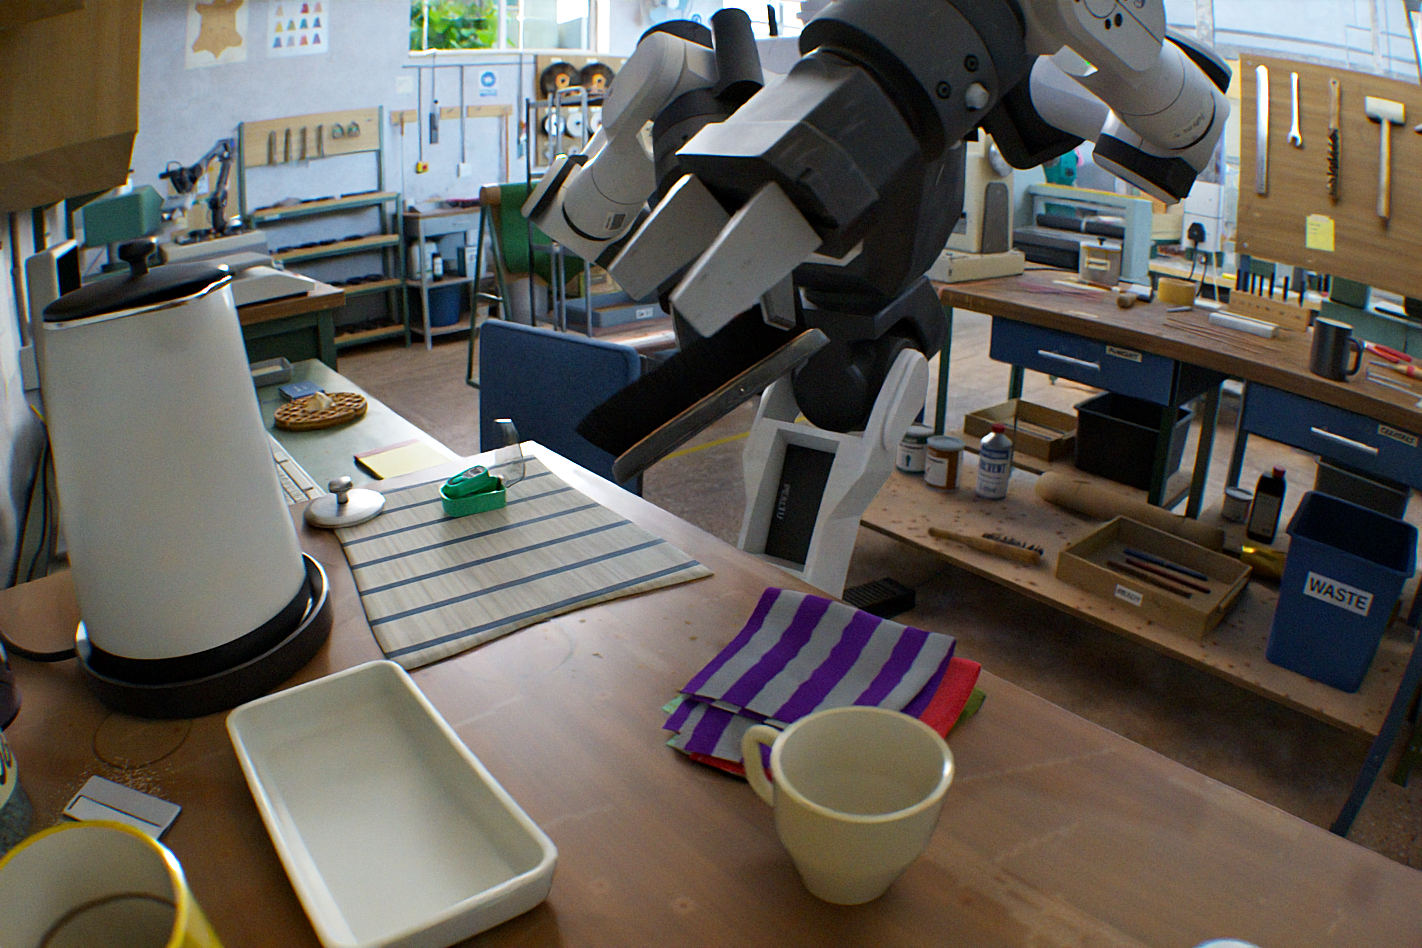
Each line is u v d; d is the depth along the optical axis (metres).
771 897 0.296
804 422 3.721
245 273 1.806
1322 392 1.156
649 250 0.385
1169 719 1.713
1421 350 1.545
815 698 0.390
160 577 0.358
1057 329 1.561
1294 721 1.630
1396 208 1.370
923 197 0.870
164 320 0.332
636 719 0.403
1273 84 1.528
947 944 0.268
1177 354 1.371
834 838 0.263
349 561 0.547
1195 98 0.443
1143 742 1.649
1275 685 1.408
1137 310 1.636
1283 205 1.614
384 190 5.052
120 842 0.182
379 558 0.553
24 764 0.307
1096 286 1.908
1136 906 0.271
